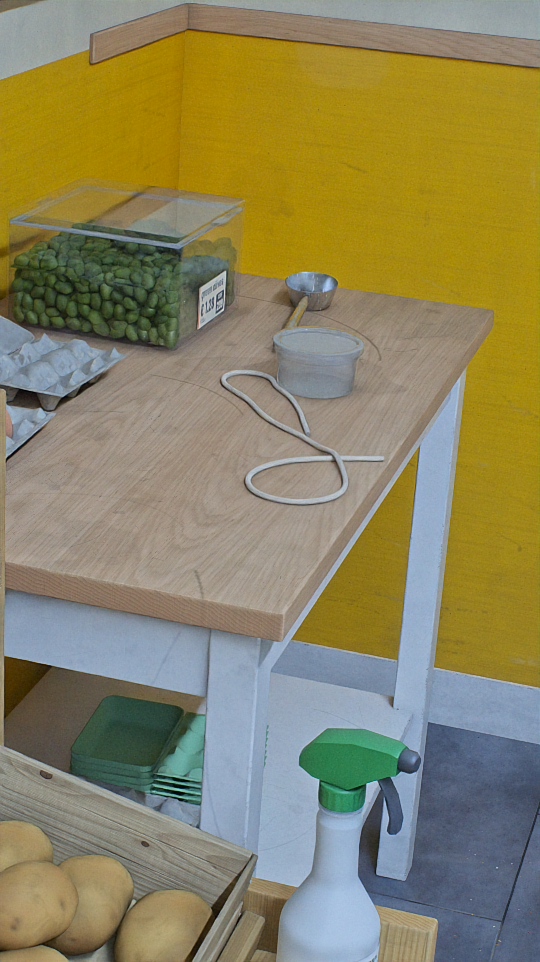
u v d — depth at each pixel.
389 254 2.799
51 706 2.469
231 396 1.972
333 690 2.561
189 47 2.778
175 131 2.805
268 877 2.127
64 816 1.492
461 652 3.001
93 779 2.036
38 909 1.337
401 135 2.729
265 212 2.835
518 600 2.938
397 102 2.713
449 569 2.955
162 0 2.652
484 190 2.721
